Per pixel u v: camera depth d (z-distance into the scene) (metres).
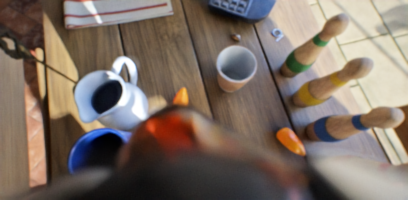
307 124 0.545
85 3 0.614
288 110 0.554
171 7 0.630
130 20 0.611
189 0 0.645
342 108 0.563
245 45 0.607
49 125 0.543
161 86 0.556
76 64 0.563
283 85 0.575
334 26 0.382
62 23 0.597
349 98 0.572
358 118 0.380
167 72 0.570
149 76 0.563
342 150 0.529
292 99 0.564
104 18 0.600
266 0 0.624
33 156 1.202
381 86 1.440
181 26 0.616
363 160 0.408
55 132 0.508
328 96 0.456
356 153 0.529
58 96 0.535
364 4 1.637
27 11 1.475
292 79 0.582
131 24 0.609
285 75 0.572
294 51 0.504
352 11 1.614
